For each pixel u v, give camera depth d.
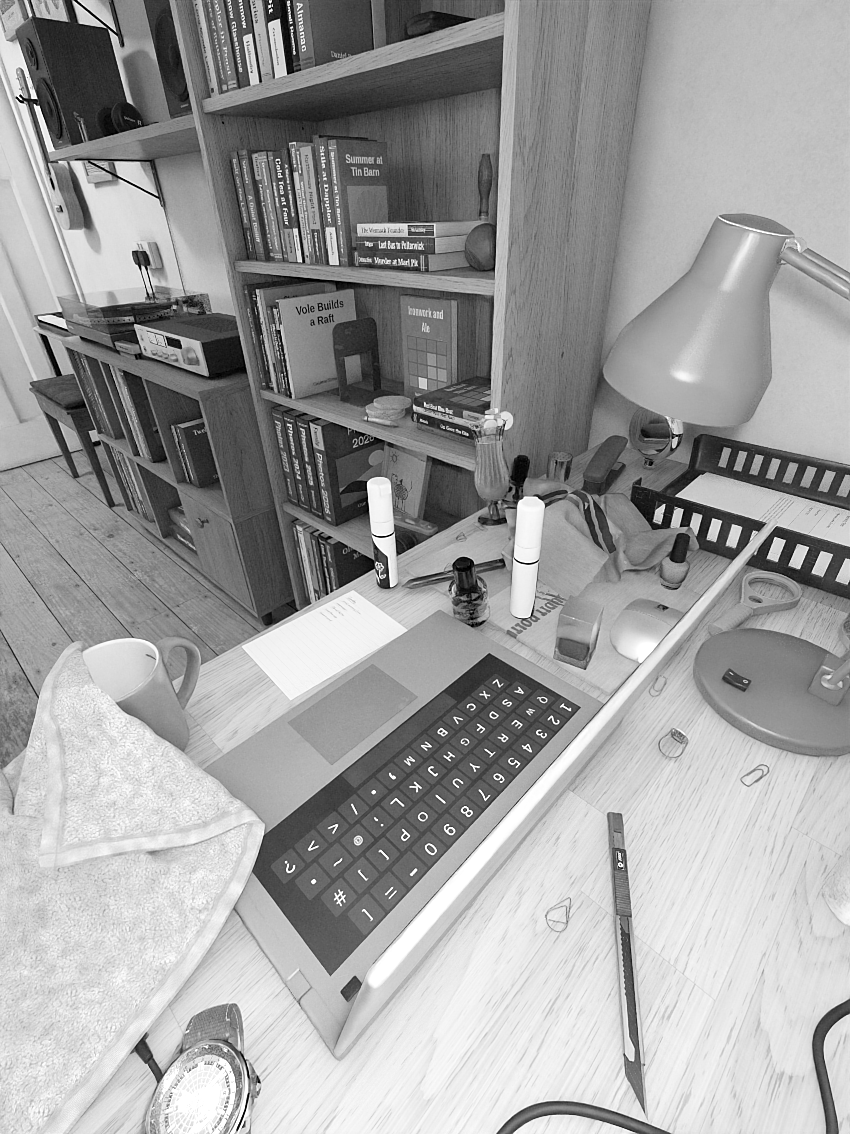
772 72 0.701
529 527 0.533
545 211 0.741
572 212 0.783
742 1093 0.283
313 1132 0.276
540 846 0.395
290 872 0.370
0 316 2.676
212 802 0.391
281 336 1.199
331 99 0.956
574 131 0.723
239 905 0.354
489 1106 0.282
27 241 2.645
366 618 0.618
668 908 0.358
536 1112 0.276
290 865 0.374
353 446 1.350
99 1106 0.286
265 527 1.576
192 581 1.996
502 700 0.492
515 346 0.804
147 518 2.183
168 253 2.009
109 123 1.528
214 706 0.515
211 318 1.604
